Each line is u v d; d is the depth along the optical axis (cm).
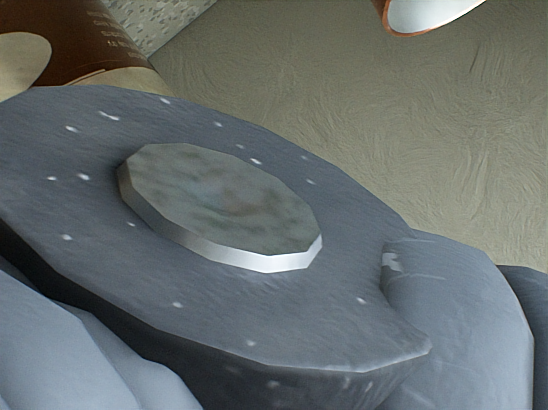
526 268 5.7
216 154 5.3
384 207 5.6
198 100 50.8
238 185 5.2
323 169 5.7
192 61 51.1
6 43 40.1
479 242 47.9
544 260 47.4
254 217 5.0
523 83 48.6
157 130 5.4
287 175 5.5
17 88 39.7
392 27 36.6
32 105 5.2
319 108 49.9
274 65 50.5
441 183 48.5
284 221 5.0
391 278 5.0
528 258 47.5
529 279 5.5
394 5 37.7
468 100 48.8
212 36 51.1
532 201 47.8
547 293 5.3
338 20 50.3
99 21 42.0
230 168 5.2
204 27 51.3
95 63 40.6
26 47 40.1
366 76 49.7
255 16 50.9
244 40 50.9
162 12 48.9
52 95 5.3
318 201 5.4
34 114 5.1
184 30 51.4
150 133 5.4
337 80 49.9
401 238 5.4
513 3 49.1
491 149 48.4
